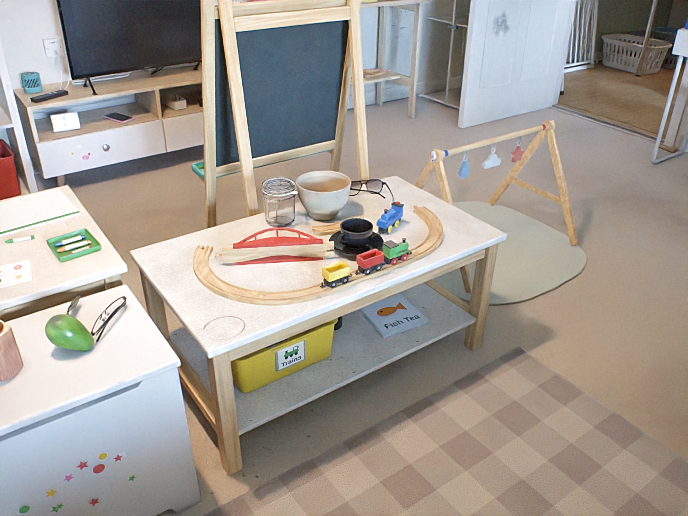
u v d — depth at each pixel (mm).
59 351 1215
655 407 1726
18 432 1073
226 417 1408
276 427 1647
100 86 2917
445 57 4463
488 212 2766
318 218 1786
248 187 1859
